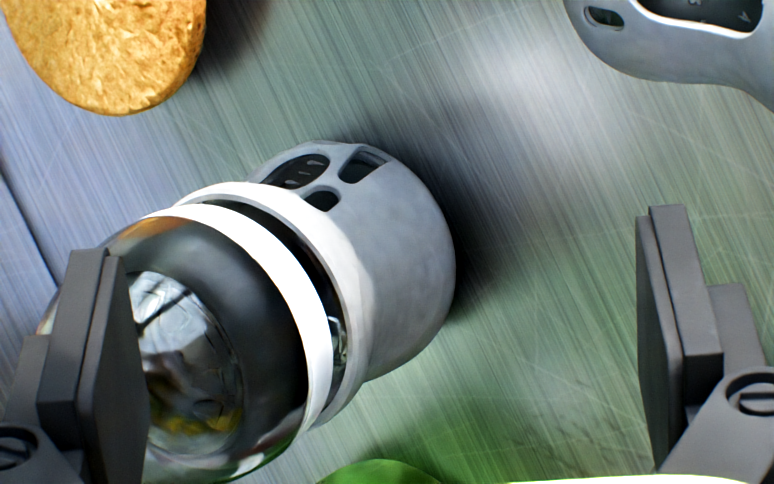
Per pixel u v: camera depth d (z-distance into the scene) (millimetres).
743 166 486
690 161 494
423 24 524
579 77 504
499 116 521
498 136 524
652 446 279
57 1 567
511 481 561
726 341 262
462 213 538
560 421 544
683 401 252
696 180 495
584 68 502
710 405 242
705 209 496
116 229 613
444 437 569
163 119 587
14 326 617
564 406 541
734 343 262
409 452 578
